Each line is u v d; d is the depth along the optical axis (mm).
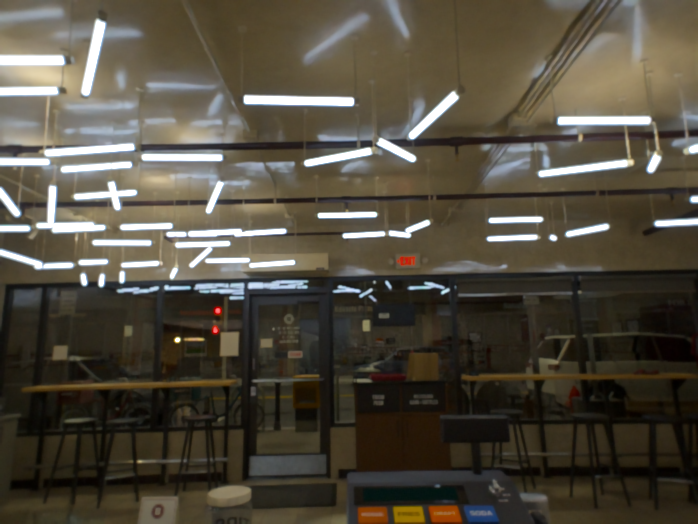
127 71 2681
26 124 3282
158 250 6001
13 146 3168
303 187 4600
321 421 5720
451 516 956
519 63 2675
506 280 5898
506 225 6015
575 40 2424
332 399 5724
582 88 2955
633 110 3253
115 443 5607
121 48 2483
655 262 5916
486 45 2509
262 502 4697
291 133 3456
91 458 5582
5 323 5922
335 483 5302
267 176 4293
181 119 3227
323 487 5147
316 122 3297
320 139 3562
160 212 5332
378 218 5746
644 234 5644
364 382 5183
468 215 5701
